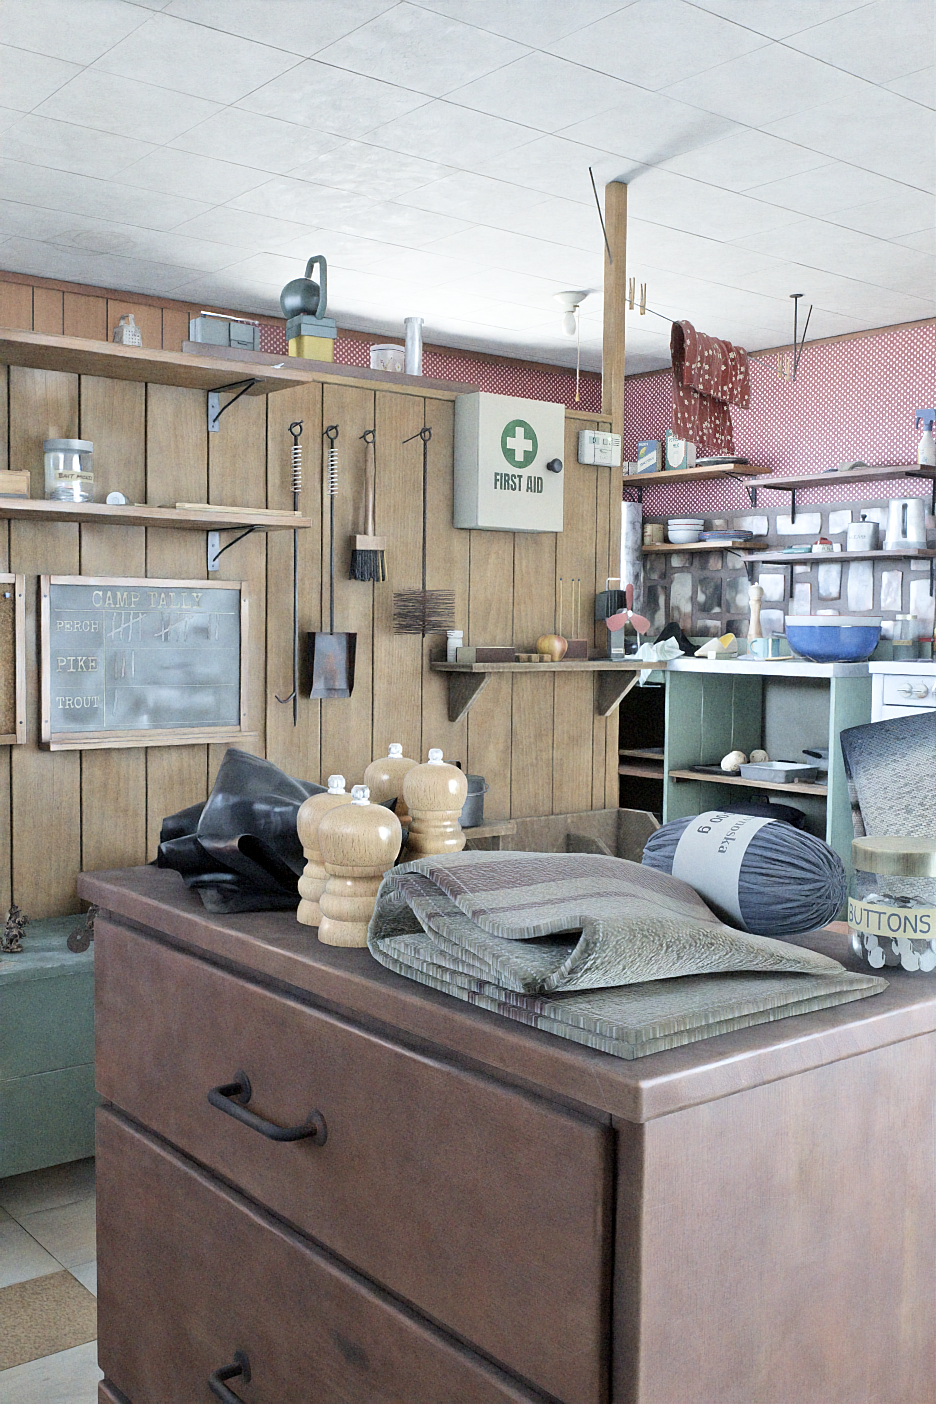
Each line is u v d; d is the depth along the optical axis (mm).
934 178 3362
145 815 2702
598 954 676
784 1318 731
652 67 2718
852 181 3393
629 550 5507
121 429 2628
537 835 3323
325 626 2943
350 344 5186
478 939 742
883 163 3258
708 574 5717
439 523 3120
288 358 2897
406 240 3967
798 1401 743
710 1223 688
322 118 3014
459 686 3127
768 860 903
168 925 1012
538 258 4145
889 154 3196
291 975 875
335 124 3049
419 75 2772
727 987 743
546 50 2644
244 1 2448
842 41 2584
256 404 2809
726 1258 697
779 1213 723
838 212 3647
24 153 3254
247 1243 936
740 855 911
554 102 2907
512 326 5090
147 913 1040
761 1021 723
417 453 3070
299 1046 875
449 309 4827
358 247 4045
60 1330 1934
